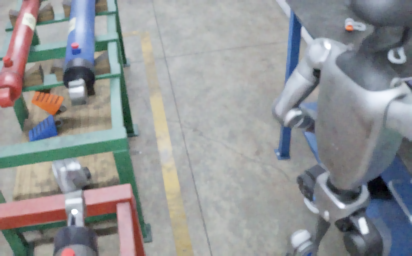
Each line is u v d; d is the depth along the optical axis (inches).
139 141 97.32
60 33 135.24
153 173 90.17
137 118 103.08
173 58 121.13
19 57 71.99
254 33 129.37
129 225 52.27
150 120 102.36
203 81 112.65
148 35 131.00
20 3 99.87
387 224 63.11
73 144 62.16
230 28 132.05
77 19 77.65
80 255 42.63
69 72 66.57
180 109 104.82
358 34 62.05
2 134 101.05
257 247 76.26
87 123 89.06
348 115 36.96
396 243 60.57
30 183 77.54
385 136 36.10
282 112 44.29
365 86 34.72
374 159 37.78
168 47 125.48
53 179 78.09
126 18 139.90
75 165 72.34
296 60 77.02
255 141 95.80
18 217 53.40
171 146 95.75
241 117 101.79
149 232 79.15
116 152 64.32
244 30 130.87
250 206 82.96
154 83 112.88
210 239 77.94
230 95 107.96
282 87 109.53
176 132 98.97
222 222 80.55
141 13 141.92
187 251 76.25
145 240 77.91
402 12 30.91
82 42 71.71
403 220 63.42
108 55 74.59
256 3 143.83
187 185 87.46
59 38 132.92
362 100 34.97
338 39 61.13
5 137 100.22
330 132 40.65
